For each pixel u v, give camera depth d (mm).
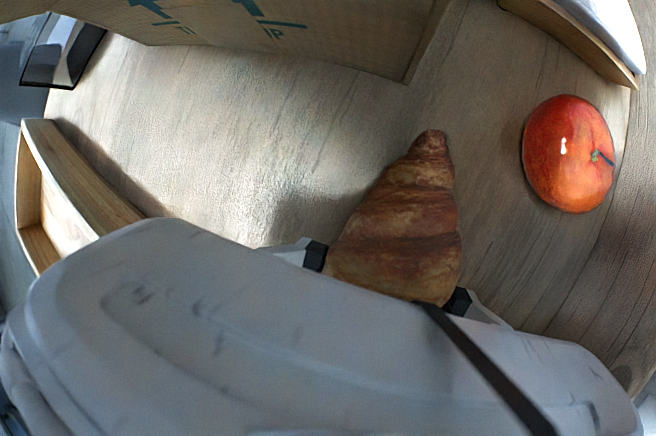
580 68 87
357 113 123
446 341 60
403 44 75
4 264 2877
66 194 110
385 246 98
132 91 141
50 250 180
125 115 145
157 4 67
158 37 111
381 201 106
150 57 133
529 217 118
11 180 1829
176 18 83
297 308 61
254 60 125
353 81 120
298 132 130
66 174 123
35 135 119
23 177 142
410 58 85
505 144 113
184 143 142
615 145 92
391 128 122
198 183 146
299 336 52
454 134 117
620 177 92
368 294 76
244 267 72
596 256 104
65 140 152
